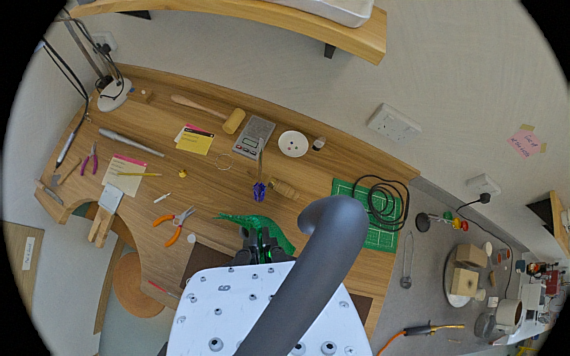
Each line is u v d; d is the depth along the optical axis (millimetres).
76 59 374
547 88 138
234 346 61
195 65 455
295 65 384
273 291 96
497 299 544
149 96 508
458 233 617
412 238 570
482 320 492
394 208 553
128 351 874
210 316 77
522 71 157
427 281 537
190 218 453
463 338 491
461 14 155
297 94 467
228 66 437
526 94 182
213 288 98
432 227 598
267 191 509
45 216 438
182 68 476
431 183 576
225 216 247
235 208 482
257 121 540
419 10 187
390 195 571
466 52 203
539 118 192
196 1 149
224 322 74
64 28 245
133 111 501
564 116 140
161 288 385
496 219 583
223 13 163
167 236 429
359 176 572
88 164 423
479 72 218
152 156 476
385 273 501
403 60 281
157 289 385
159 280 393
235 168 511
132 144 456
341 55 325
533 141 239
